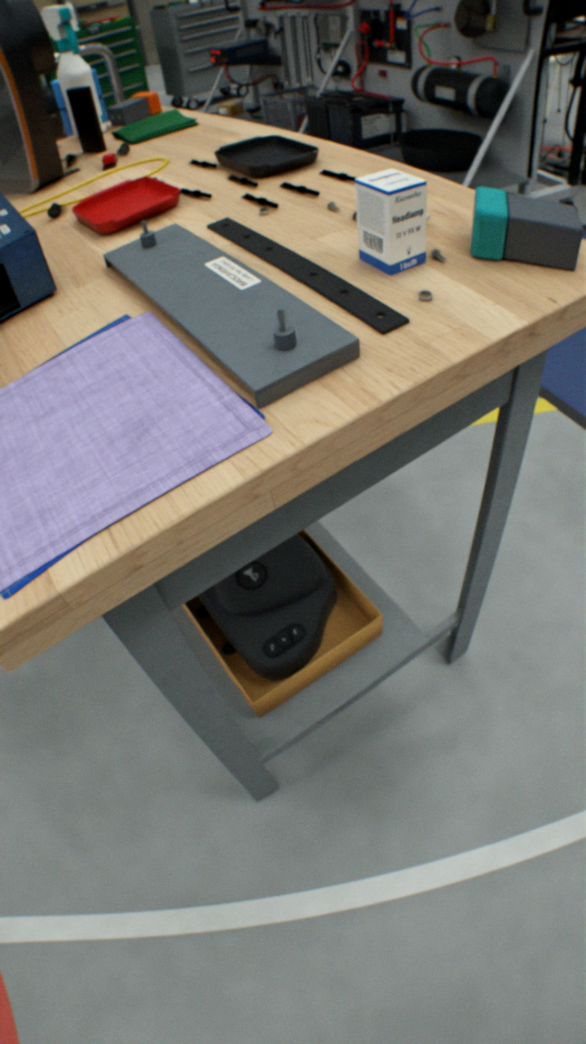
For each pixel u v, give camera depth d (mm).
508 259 512
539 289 477
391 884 924
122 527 360
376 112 2095
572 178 2169
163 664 548
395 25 2051
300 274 513
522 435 689
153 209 648
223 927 899
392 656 990
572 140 2039
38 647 354
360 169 689
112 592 365
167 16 3615
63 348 494
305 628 951
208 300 478
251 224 604
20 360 494
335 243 554
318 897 923
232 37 3946
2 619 327
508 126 1990
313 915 903
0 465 406
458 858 938
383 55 2220
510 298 470
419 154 2049
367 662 988
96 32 3386
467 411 586
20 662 352
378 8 2077
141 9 6594
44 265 530
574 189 2209
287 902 922
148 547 358
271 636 948
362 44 2268
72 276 585
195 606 1086
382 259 499
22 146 834
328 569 1019
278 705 954
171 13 3564
